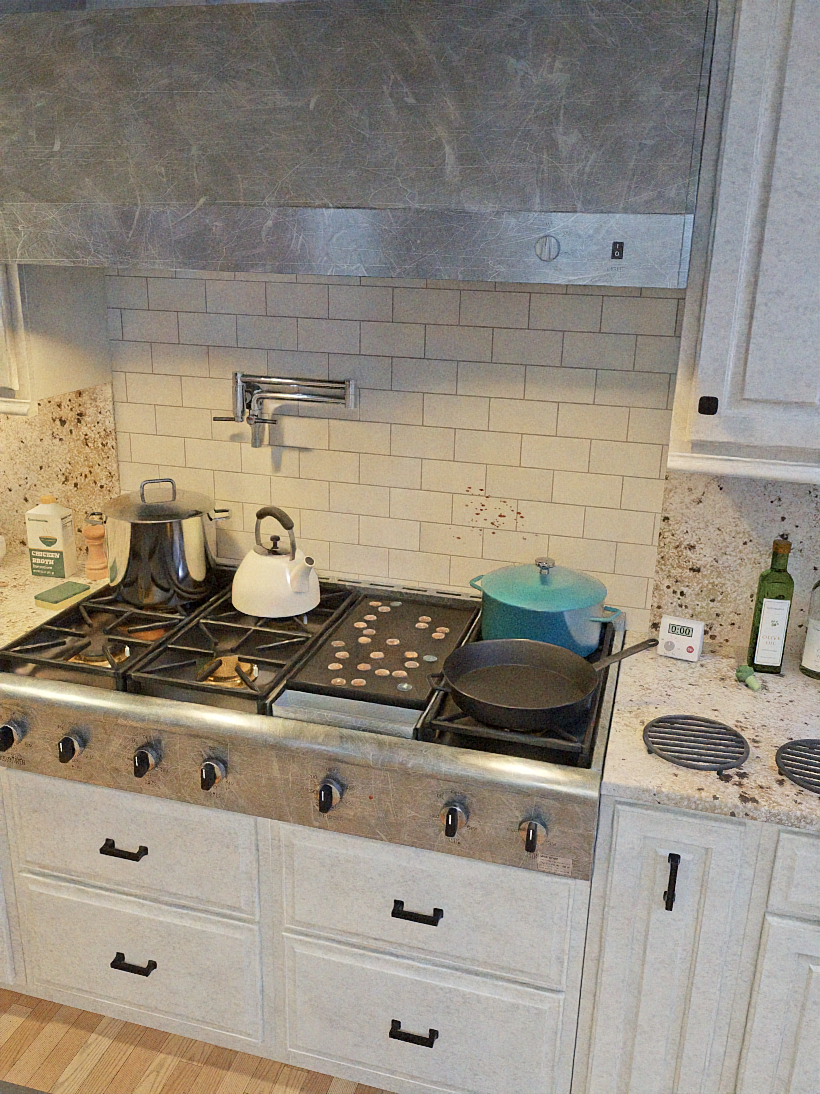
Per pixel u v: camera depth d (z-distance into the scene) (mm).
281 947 1891
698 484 1977
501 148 1411
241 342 2174
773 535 1966
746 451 1642
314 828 1770
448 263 1412
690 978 1632
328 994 1866
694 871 1574
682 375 1634
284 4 1621
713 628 2060
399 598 2181
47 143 1613
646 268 1338
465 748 1653
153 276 2185
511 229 1372
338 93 1519
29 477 2435
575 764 1612
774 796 1507
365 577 2267
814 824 1464
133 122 1590
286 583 2046
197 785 1749
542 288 1955
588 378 1984
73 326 2125
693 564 2030
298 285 2096
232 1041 2114
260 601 2042
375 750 1604
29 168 1600
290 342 2141
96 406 2318
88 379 2201
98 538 2321
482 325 2011
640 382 1957
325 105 1515
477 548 2166
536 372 2010
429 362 2067
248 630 2008
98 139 1592
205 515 2101
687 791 1515
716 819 1539
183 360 2228
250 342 2168
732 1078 1690
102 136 1592
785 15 1428
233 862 1831
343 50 1552
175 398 2263
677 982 1647
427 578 2223
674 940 1615
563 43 1462
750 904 1577
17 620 2098
